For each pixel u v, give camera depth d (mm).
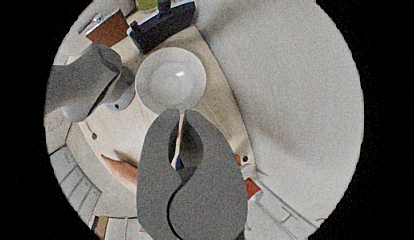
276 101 129
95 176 597
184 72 175
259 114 189
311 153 81
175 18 111
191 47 187
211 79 216
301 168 108
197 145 73
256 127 224
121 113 164
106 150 157
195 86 171
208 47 198
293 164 132
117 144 168
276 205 285
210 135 73
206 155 57
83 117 60
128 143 179
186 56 142
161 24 104
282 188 196
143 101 128
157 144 52
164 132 62
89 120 127
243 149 287
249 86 173
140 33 91
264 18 57
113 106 142
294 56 61
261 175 332
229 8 80
